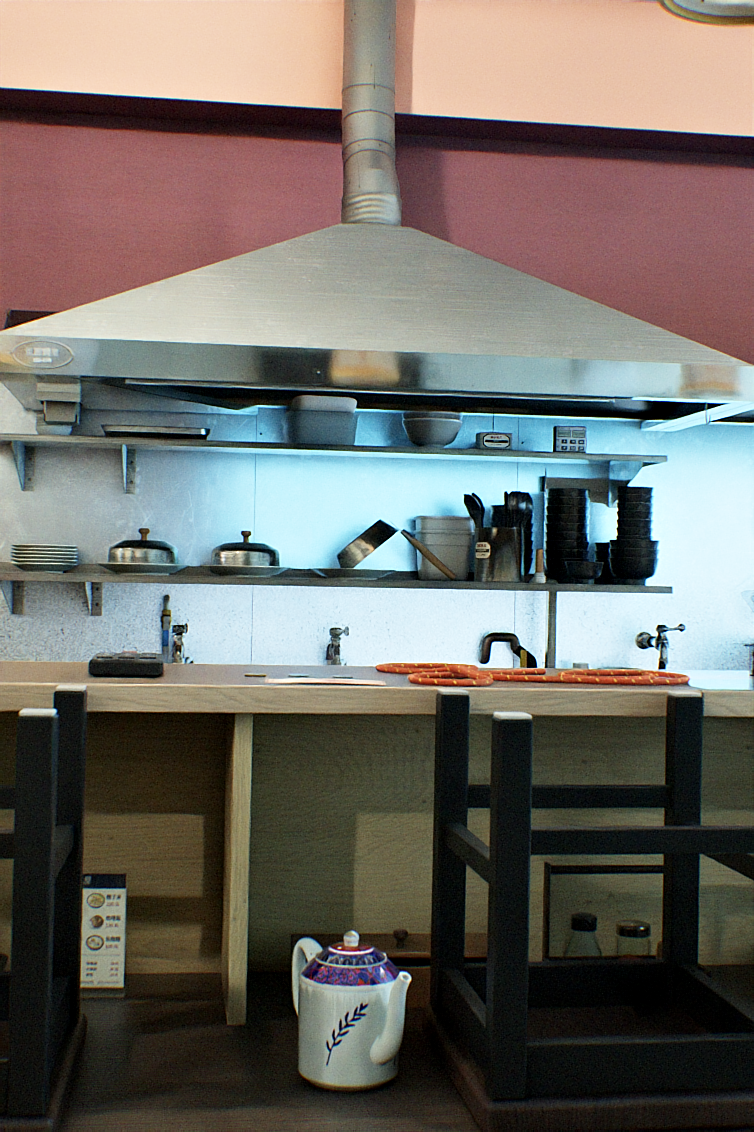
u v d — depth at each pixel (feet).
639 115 12.603
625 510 12.259
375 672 6.438
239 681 5.732
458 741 5.469
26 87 11.899
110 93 11.991
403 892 6.465
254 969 6.373
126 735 6.306
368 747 6.449
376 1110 4.744
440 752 5.463
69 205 12.480
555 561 12.563
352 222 11.481
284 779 6.397
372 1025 4.907
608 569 12.723
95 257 12.507
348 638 12.771
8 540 12.382
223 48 12.120
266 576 12.049
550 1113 4.541
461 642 12.908
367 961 4.978
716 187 13.269
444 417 11.957
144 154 12.570
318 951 5.202
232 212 12.669
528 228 13.027
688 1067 4.666
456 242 12.937
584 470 13.072
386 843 6.456
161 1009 5.786
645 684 5.986
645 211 13.176
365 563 12.797
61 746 5.247
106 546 12.493
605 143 13.020
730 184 13.287
